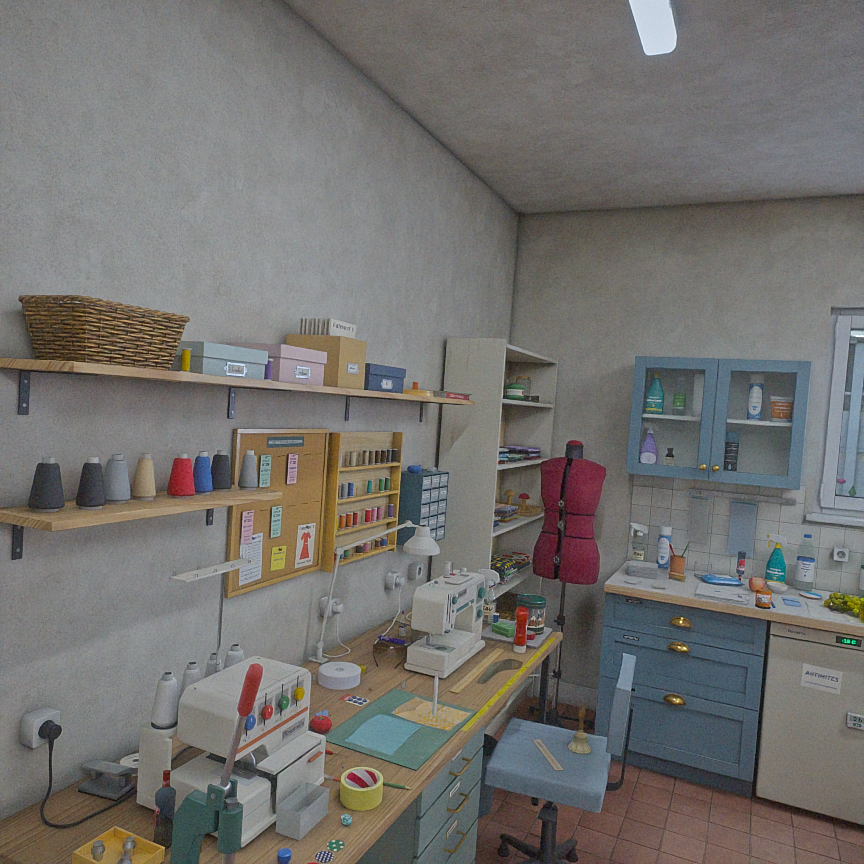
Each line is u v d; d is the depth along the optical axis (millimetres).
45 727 1536
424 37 2283
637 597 3331
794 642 3096
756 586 3425
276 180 2172
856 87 2420
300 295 2330
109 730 1759
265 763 1560
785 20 2053
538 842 2786
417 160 3003
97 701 1719
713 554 3796
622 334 3996
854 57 2229
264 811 1521
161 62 1739
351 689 2287
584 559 3583
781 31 2111
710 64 2331
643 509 3949
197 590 2002
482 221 3724
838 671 3025
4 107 1400
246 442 2124
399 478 2977
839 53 2212
